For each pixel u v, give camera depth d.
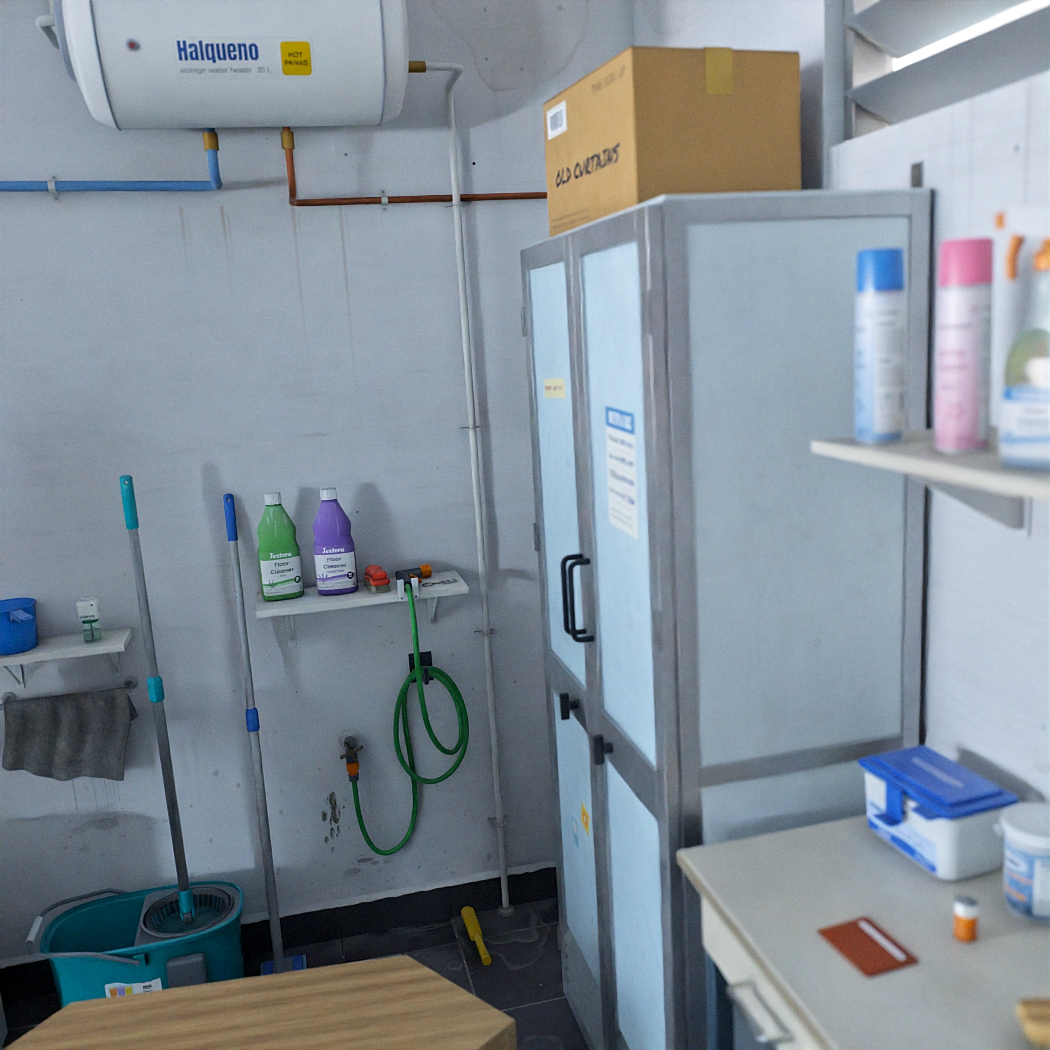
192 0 1.874
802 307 1.391
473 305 2.479
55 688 2.406
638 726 1.597
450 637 2.621
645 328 1.356
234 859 2.591
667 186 1.567
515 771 2.736
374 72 2.005
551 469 1.962
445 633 2.616
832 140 1.679
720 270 1.353
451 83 2.286
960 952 1.168
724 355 1.376
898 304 1.197
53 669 2.397
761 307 1.377
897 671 1.538
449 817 2.714
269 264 2.348
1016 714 1.362
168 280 2.302
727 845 1.437
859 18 1.576
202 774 2.530
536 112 2.431
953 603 1.470
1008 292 1.292
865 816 1.494
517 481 2.588
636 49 1.513
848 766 1.548
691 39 2.133
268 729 2.550
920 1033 1.042
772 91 1.597
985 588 1.397
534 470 2.066
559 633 2.037
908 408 1.456
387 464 2.500
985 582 1.396
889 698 1.544
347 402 2.449
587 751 1.920
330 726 2.587
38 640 2.352
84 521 2.353
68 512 2.341
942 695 1.519
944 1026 1.050
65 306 2.260
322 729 2.584
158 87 1.934
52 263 2.238
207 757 2.525
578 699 1.913
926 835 1.325
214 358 2.357
